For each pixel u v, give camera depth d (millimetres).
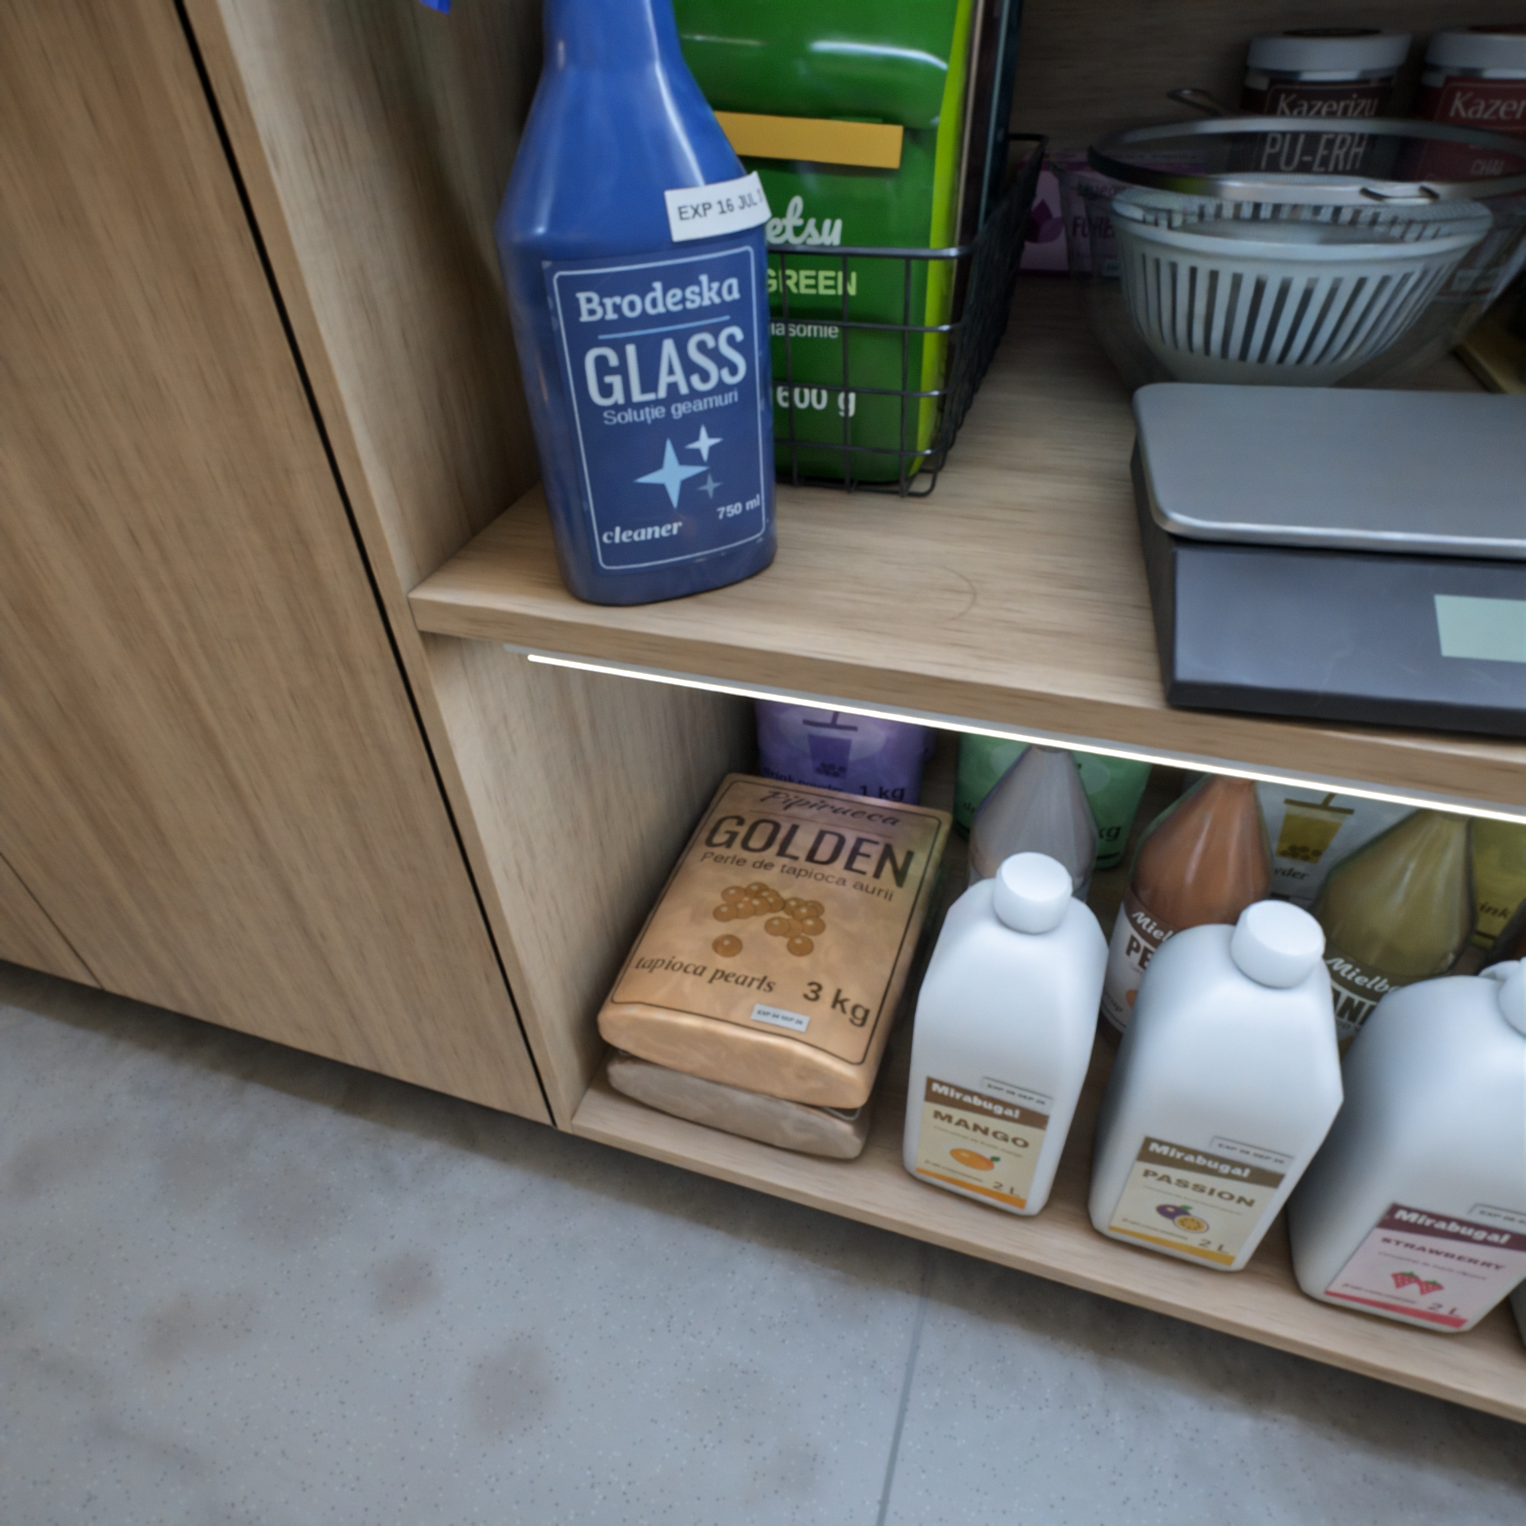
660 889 789
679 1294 715
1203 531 350
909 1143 625
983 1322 693
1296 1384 656
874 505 471
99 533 459
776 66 387
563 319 332
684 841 825
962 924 537
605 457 363
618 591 399
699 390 358
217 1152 814
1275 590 336
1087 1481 619
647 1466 634
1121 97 747
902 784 878
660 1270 728
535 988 606
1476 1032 463
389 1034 699
